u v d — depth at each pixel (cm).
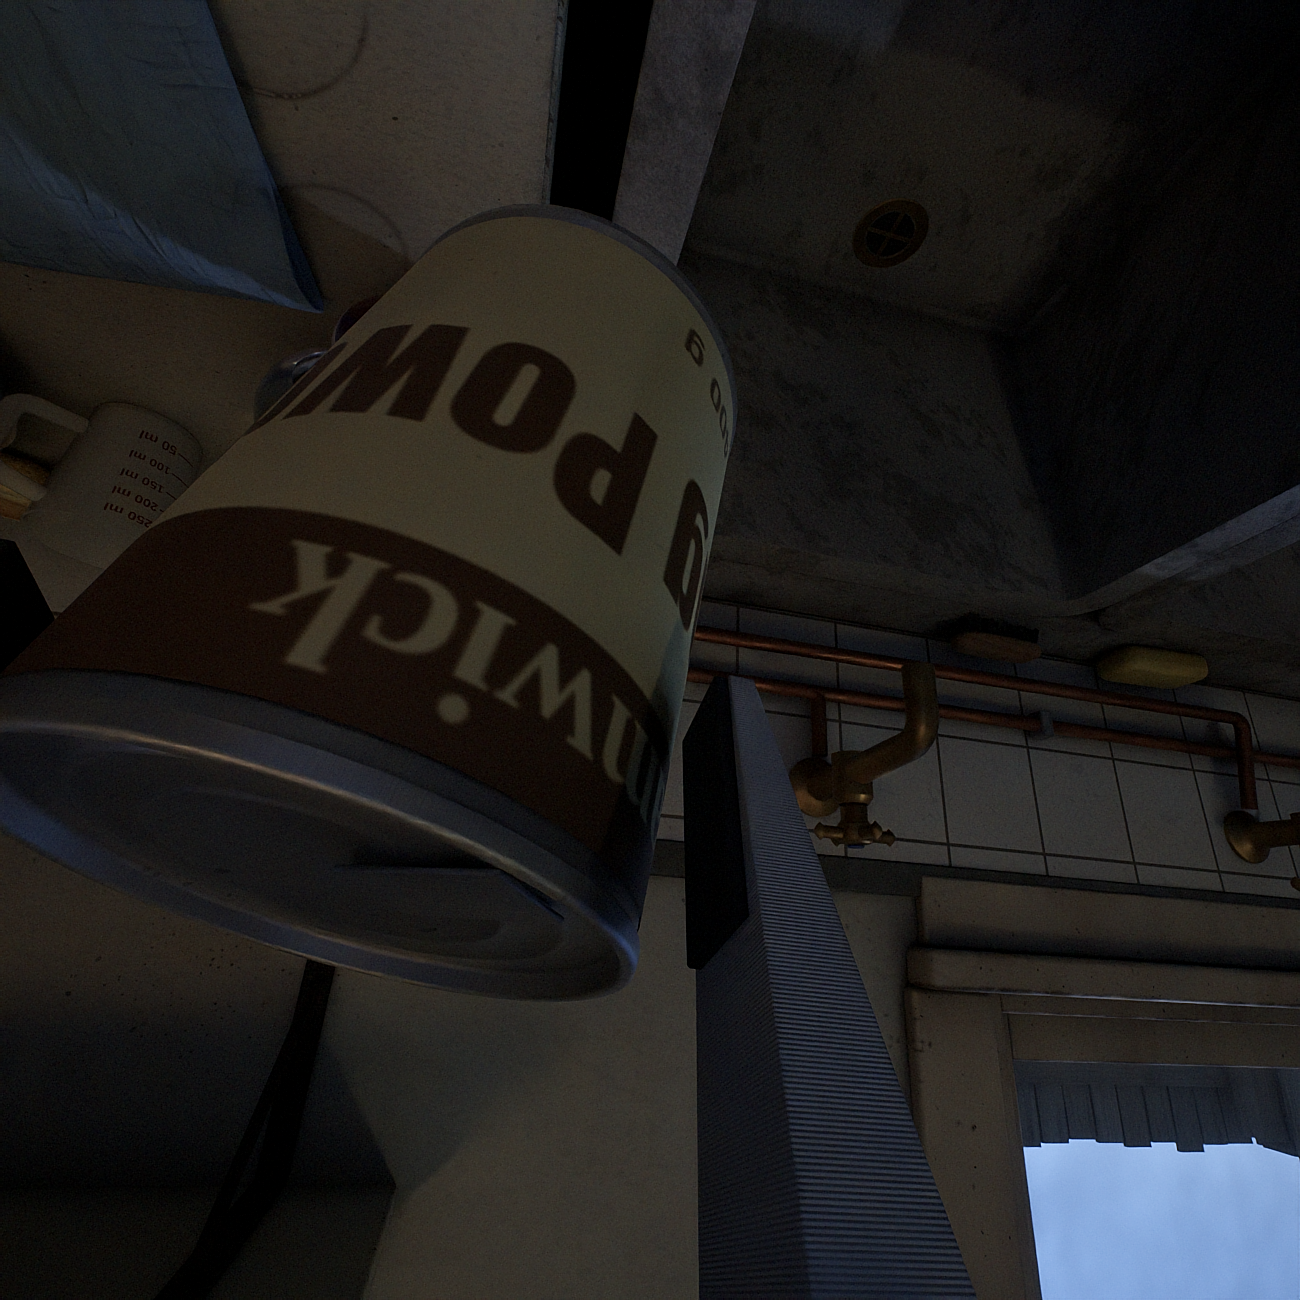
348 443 7.6
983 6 47.7
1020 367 71.7
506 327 9.6
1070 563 63.5
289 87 25.1
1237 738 73.5
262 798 6.6
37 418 44.0
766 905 6.3
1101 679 75.1
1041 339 70.4
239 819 7.4
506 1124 47.5
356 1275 33.4
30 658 6.1
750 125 55.7
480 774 6.0
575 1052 50.2
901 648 70.0
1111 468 60.4
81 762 6.8
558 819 6.4
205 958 46.8
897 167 58.0
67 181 28.2
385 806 5.3
